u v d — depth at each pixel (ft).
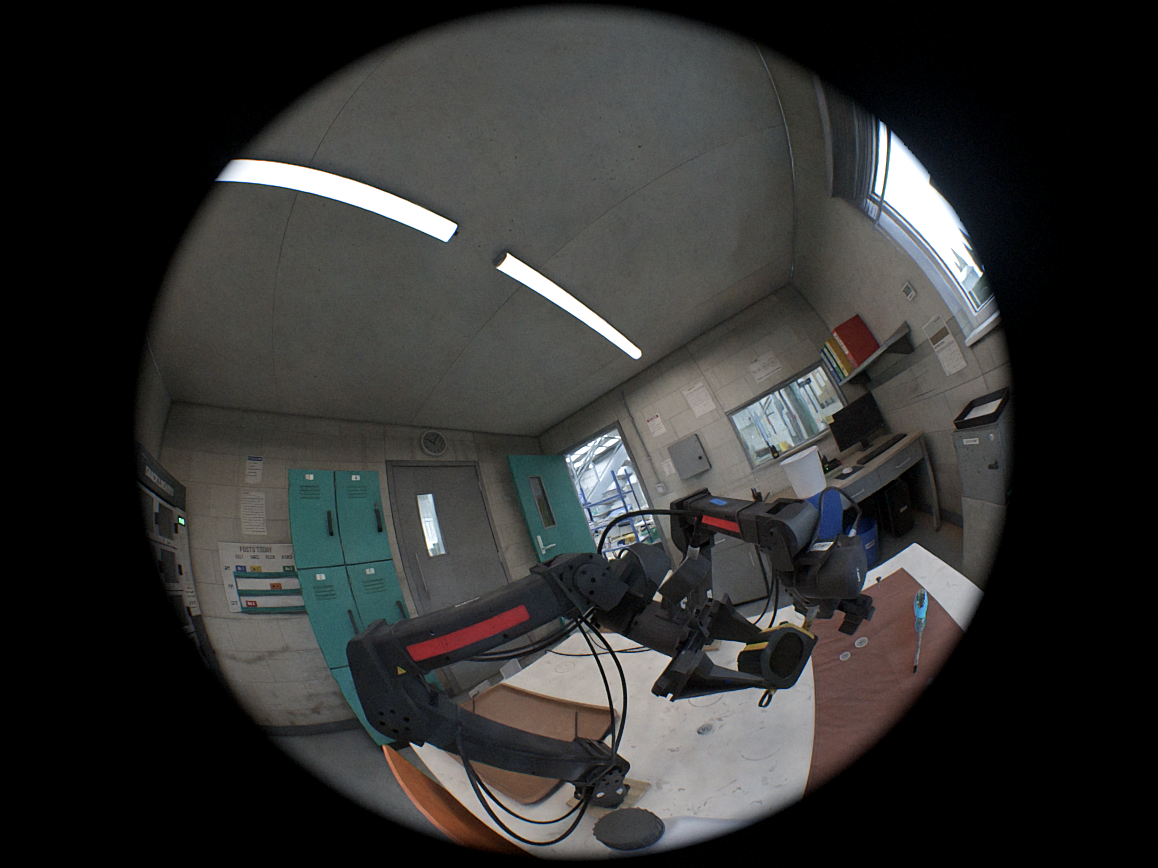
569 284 4.219
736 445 6.452
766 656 0.416
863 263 1.971
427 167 1.532
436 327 4.053
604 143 1.817
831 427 4.437
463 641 0.533
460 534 6.445
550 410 9.110
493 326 4.603
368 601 2.871
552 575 0.736
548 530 7.745
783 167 1.814
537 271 3.654
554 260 3.620
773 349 5.835
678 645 0.645
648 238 3.566
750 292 5.584
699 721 0.686
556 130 1.552
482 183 2.035
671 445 7.662
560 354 6.220
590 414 9.588
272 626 1.480
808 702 0.379
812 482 3.662
